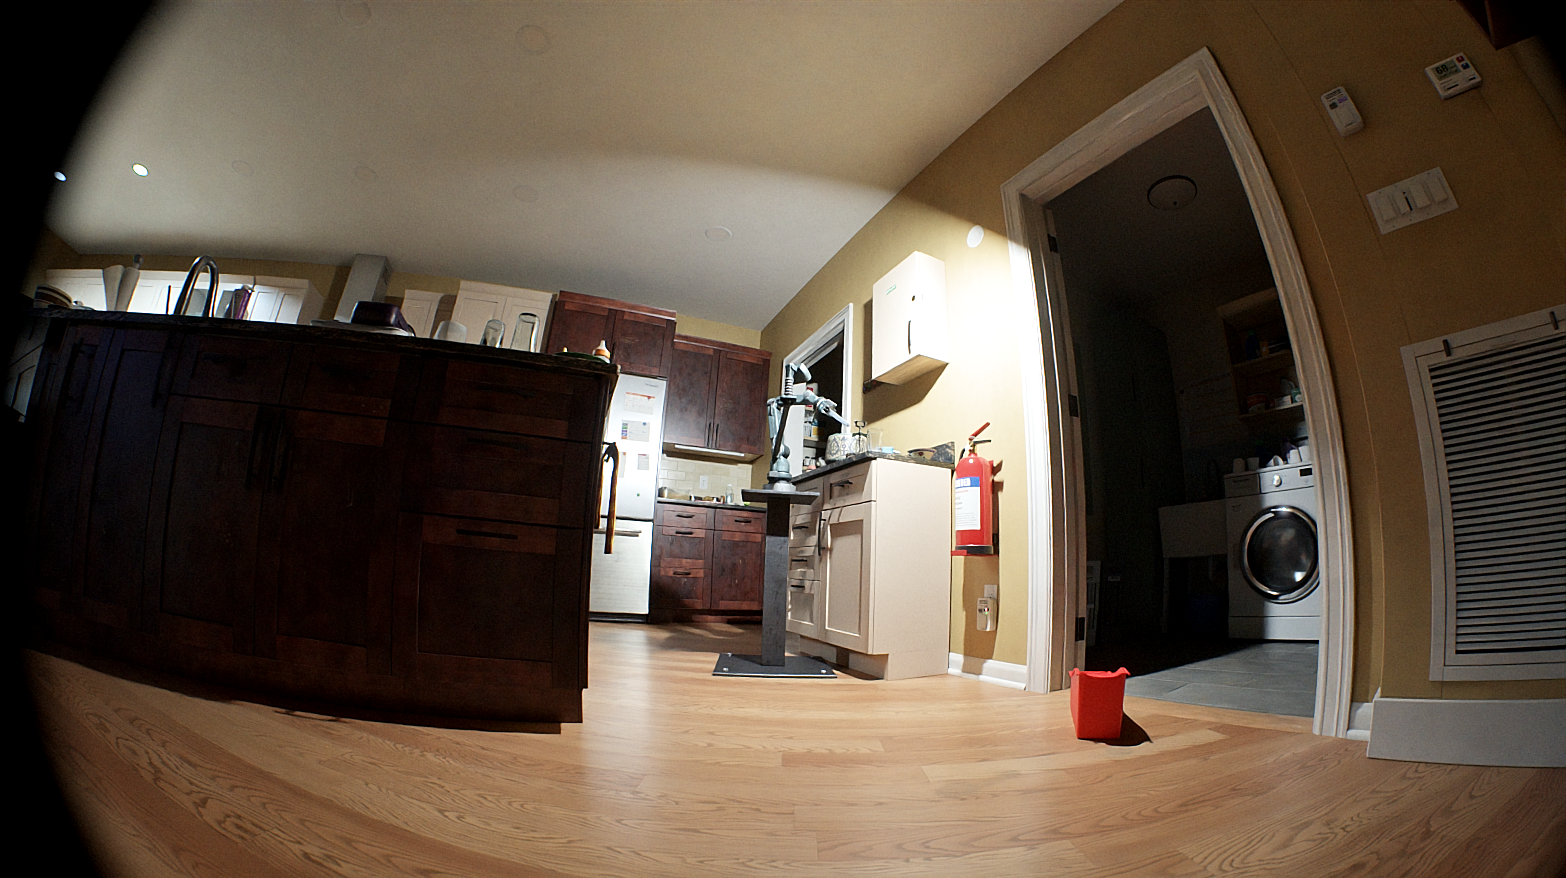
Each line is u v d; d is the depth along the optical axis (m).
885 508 2.100
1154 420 3.404
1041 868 0.594
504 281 3.822
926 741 1.228
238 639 0.706
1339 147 0.777
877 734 1.292
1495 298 0.503
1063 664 1.736
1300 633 2.100
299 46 1.204
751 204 3.104
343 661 0.845
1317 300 0.987
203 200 1.814
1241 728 1.049
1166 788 0.796
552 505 1.146
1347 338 0.919
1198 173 2.364
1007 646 1.908
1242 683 1.507
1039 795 0.853
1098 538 3.515
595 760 0.951
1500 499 0.515
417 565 0.970
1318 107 0.801
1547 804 0.249
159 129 1.099
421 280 3.505
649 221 3.231
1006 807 0.814
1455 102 0.477
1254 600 2.376
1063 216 3.018
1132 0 1.407
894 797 0.884
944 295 2.459
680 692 1.642
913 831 0.742
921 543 2.163
